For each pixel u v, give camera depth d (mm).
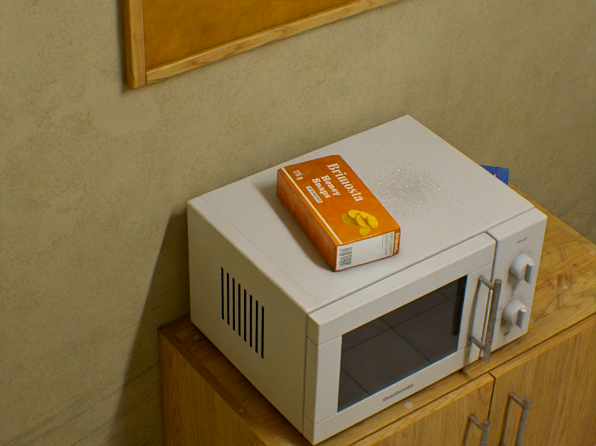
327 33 2181
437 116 2465
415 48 2330
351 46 2231
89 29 1889
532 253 2166
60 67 1893
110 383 2306
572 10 2547
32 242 2033
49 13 1833
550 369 2329
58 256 2080
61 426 2287
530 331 2317
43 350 2166
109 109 1989
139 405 2383
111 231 2121
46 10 1828
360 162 2237
